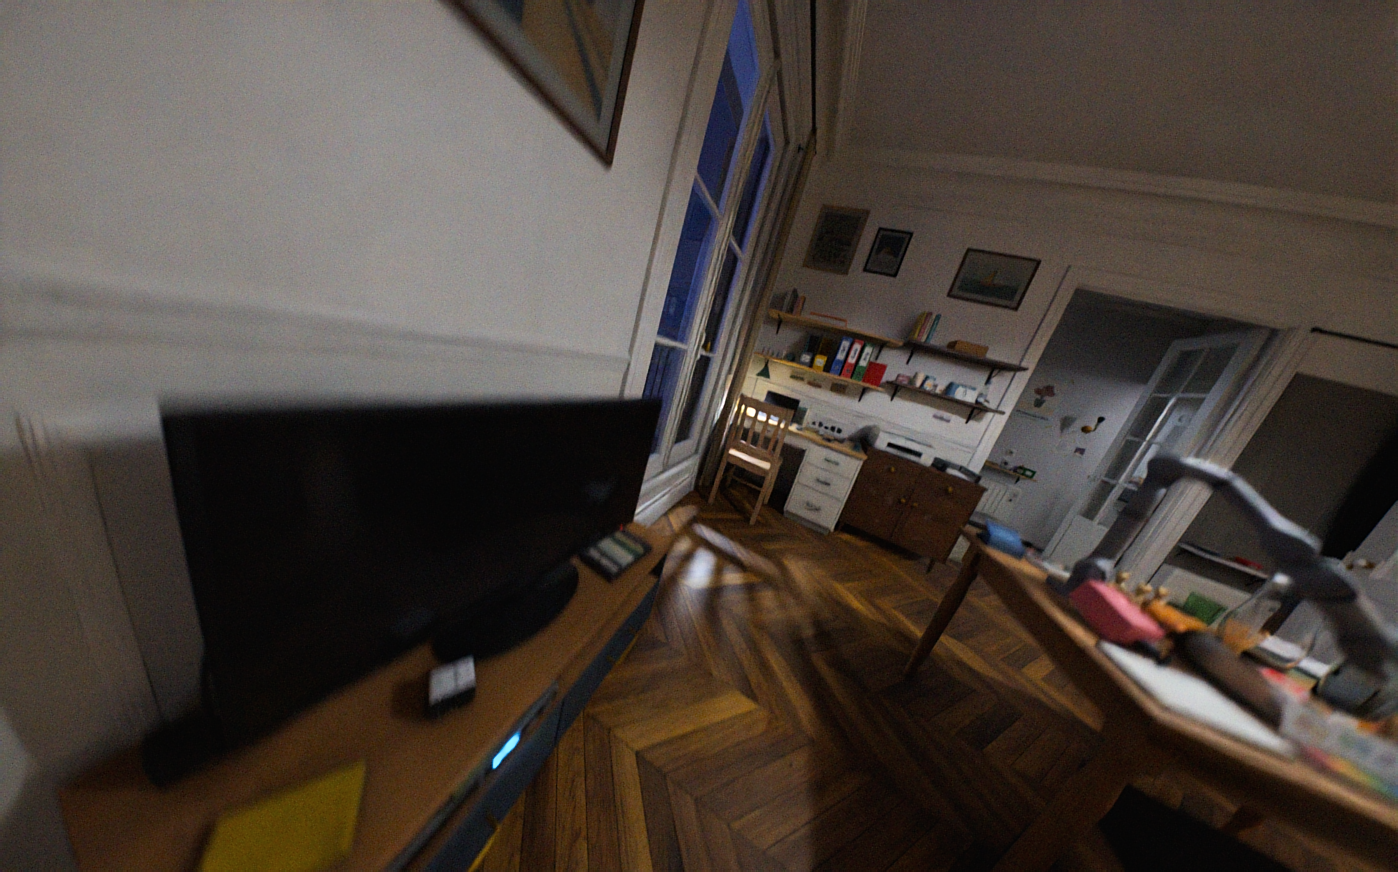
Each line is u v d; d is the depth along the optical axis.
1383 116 1.135
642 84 0.743
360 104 0.367
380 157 0.399
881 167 2.330
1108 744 0.589
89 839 0.266
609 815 0.700
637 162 0.818
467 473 0.451
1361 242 1.592
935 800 0.912
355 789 0.354
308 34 0.315
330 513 0.329
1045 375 3.499
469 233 0.526
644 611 1.025
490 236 0.558
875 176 2.398
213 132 0.286
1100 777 0.586
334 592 0.355
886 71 1.657
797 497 2.442
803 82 1.681
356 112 0.367
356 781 0.360
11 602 0.260
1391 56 0.979
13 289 0.219
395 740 0.412
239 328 0.338
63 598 0.286
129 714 0.342
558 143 0.611
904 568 2.275
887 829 0.816
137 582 0.325
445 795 0.384
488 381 0.650
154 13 0.239
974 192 2.204
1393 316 1.613
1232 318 1.885
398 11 0.366
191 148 0.279
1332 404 1.741
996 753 1.106
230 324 0.331
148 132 0.257
